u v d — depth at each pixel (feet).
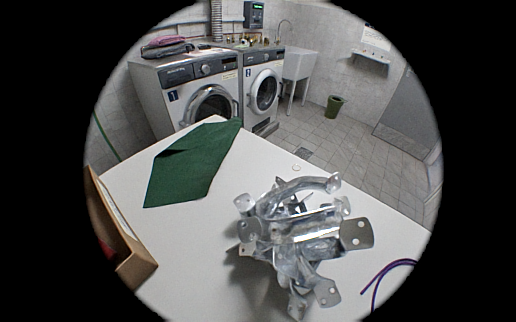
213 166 1.136
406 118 5.877
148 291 0.608
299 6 6.565
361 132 7.408
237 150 1.326
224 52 3.208
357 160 5.913
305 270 0.540
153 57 2.706
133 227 0.811
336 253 0.543
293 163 1.265
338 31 6.381
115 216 0.657
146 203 0.920
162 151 1.165
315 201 1.031
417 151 6.165
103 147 3.670
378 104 7.189
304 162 1.282
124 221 0.764
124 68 3.170
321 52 7.434
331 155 5.993
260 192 1.049
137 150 4.578
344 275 0.730
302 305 0.580
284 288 0.619
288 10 6.387
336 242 0.547
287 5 6.135
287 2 6.009
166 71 2.468
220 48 3.552
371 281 0.694
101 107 3.166
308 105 8.973
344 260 0.782
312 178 0.792
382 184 5.142
